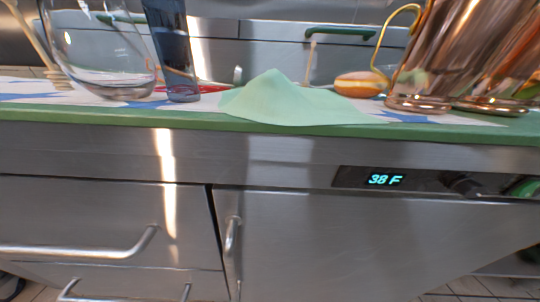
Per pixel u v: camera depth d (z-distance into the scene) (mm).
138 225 255
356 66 414
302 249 277
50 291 621
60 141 141
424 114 171
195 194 206
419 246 259
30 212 241
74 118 122
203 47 399
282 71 425
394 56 399
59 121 124
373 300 441
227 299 493
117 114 120
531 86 158
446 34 137
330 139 133
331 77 431
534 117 191
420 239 247
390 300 436
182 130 132
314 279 359
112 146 143
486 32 124
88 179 200
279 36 382
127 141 139
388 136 123
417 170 165
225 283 407
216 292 453
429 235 239
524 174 164
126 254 212
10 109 120
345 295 421
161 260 333
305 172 175
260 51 400
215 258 320
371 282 360
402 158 142
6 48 780
